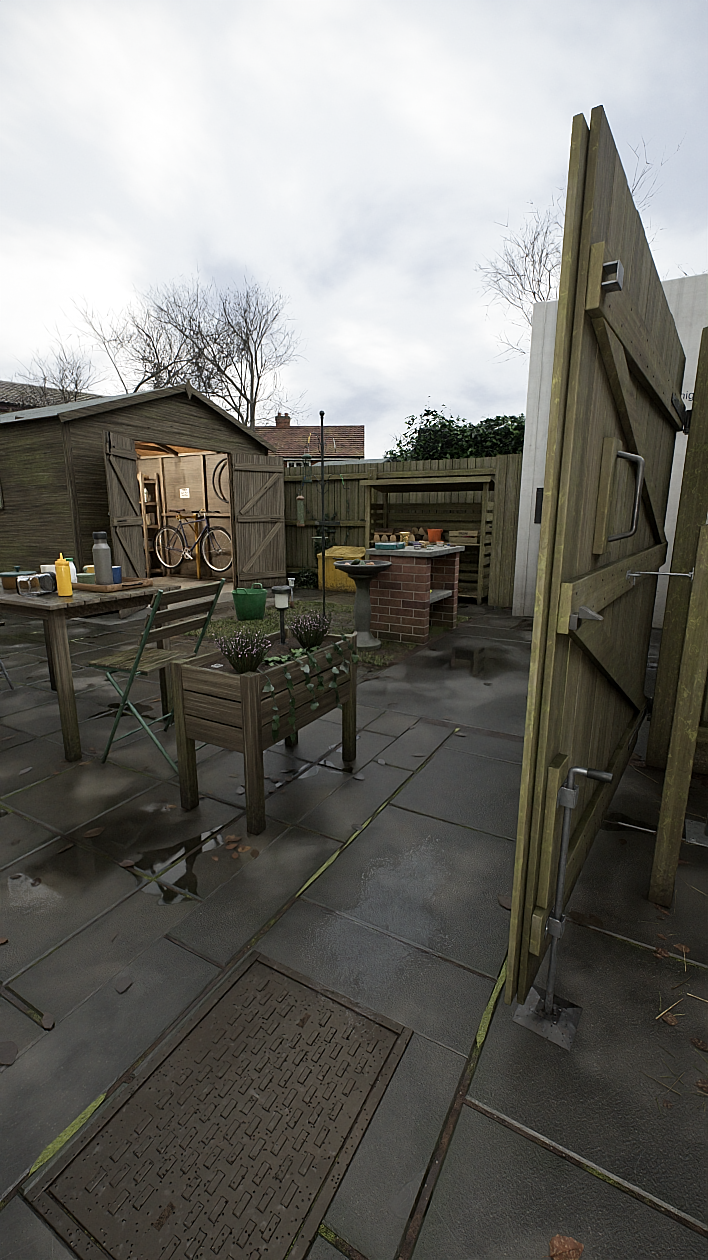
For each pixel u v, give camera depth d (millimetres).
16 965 1369
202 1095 1062
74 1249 843
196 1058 1134
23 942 1442
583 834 1432
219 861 1772
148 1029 1199
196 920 1518
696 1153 969
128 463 5848
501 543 6028
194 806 2088
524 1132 1005
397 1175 936
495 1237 856
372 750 2596
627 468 1402
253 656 1924
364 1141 986
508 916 1532
